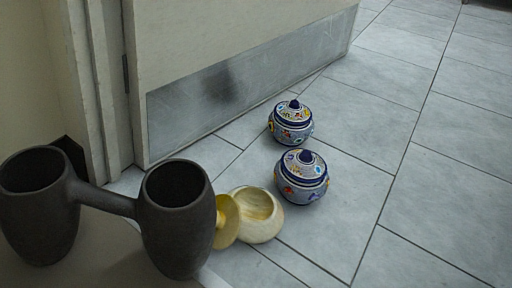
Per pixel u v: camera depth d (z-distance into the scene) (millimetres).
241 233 655
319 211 746
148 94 728
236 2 805
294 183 725
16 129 679
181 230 511
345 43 1317
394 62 1342
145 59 688
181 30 723
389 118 1037
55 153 605
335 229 710
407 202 774
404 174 846
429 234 706
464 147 937
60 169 634
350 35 1321
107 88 682
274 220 670
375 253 667
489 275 635
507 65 1360
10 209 518
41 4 632
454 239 698
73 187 560
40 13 642
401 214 746
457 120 1040
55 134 759
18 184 617
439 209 760
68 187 555
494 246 686
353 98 1120
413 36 1564
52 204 535
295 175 719
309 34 1098
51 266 623
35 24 641
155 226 515
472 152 921
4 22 595
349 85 1187
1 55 609
